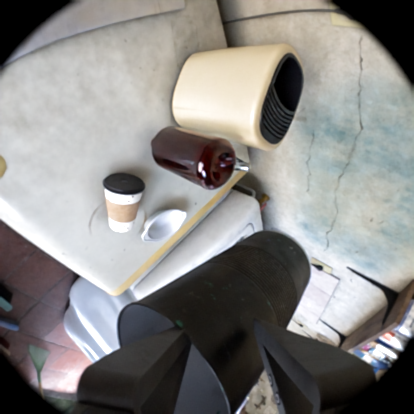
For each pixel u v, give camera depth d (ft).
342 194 2.359
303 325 6.947
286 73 1.280
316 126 2.035
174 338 0.309
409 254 2.127
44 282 4.334
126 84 1.283
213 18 1.466
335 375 0.174
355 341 3.613
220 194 2.402
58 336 5.090
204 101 1.307
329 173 2.304
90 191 1.414
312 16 1.359
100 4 0.942
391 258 2.381
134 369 0.208
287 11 1.398
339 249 3.042
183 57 1.457
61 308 4.863
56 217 1.324
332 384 0.167
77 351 5.736
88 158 1.319
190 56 1.458
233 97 1.153
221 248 2.456
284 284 0.598
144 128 1.492
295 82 1.284
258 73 1.050
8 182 1.061
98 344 4.197
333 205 2.574
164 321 0.636
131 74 1.276
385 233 2.233
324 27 1.363
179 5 1.218
